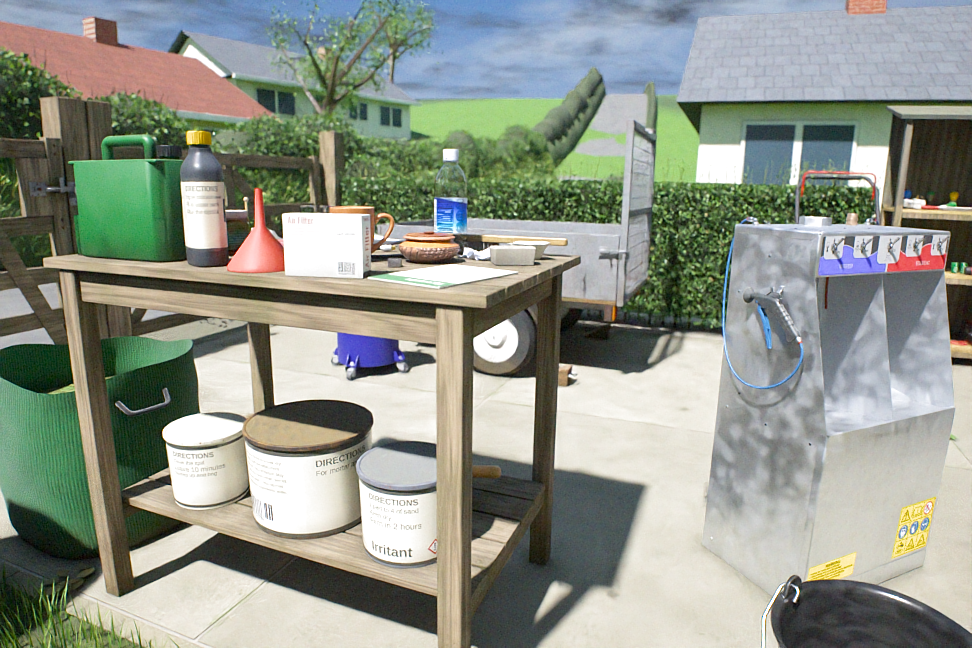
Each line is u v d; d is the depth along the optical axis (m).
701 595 1.388
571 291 2.869
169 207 1.127
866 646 1.000
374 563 1.123
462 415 0.911
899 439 1.327
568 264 1.264
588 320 4.289
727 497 1.497
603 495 1.848
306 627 1.266
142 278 1.120
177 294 1.093
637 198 3.055
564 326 3.823
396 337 0.938
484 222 3.836
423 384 2.853
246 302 1.036
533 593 1.392
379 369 3.070
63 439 1.377
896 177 3.498
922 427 1.355
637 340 3.741
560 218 4.081
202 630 1.245
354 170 5.477
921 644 0.943
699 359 3.344
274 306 1.015
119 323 2.988
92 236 1.186
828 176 3.359
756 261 1.365
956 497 1.834
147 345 1.831
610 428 2.367
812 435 1.257
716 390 2.831
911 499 1.399
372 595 1.374
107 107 2.811
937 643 0.921
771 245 1.323
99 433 1.259
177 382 1.570
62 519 1.410
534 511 1.386
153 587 1.373
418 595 1.378
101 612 1.281
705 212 3.680
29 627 1.219
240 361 3.159
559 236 2.839
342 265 0.977
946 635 0.909
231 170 3.765
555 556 1.536
